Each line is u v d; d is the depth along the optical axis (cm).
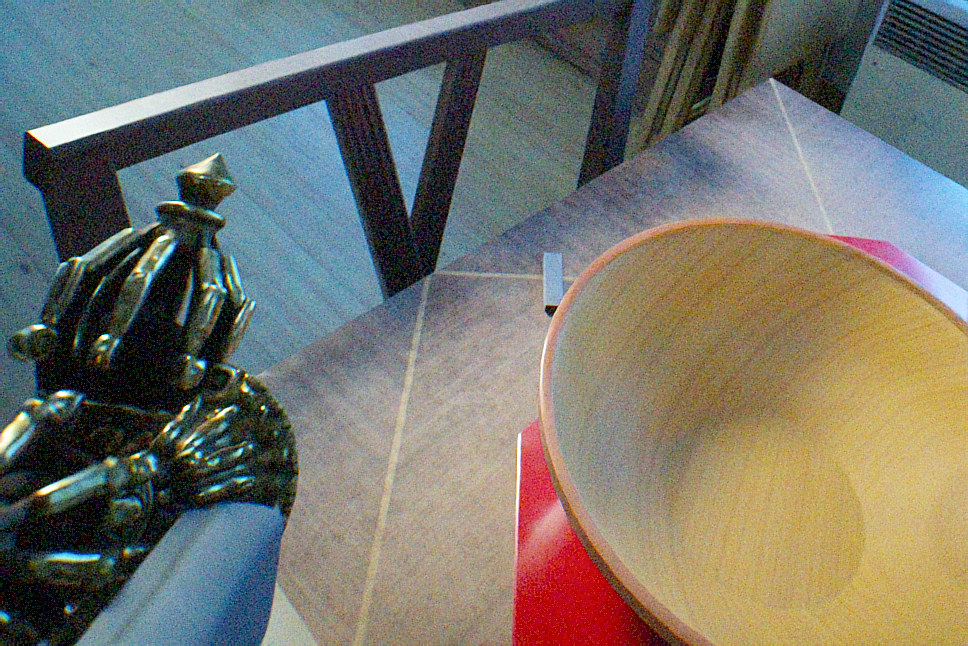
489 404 54.4
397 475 48.9
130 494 12.6
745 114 93.5
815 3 187.4
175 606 8.7
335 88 60.1
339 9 234.8
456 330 58.7
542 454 52.0
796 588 47.7
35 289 137.4
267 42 212.7
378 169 65.8
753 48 178.8
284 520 17.5
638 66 85.5
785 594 47.3
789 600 47.1
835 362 59.7
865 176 88.8
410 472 49.2
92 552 9.1
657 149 83.5
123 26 203.5
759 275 61.2
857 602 47.3
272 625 40.2
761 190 82.0
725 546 48.8
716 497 51.3
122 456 11.8
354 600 42.8
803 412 57.9
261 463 17.6
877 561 49.9
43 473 10.4
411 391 53.8
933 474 53.7
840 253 61.7
